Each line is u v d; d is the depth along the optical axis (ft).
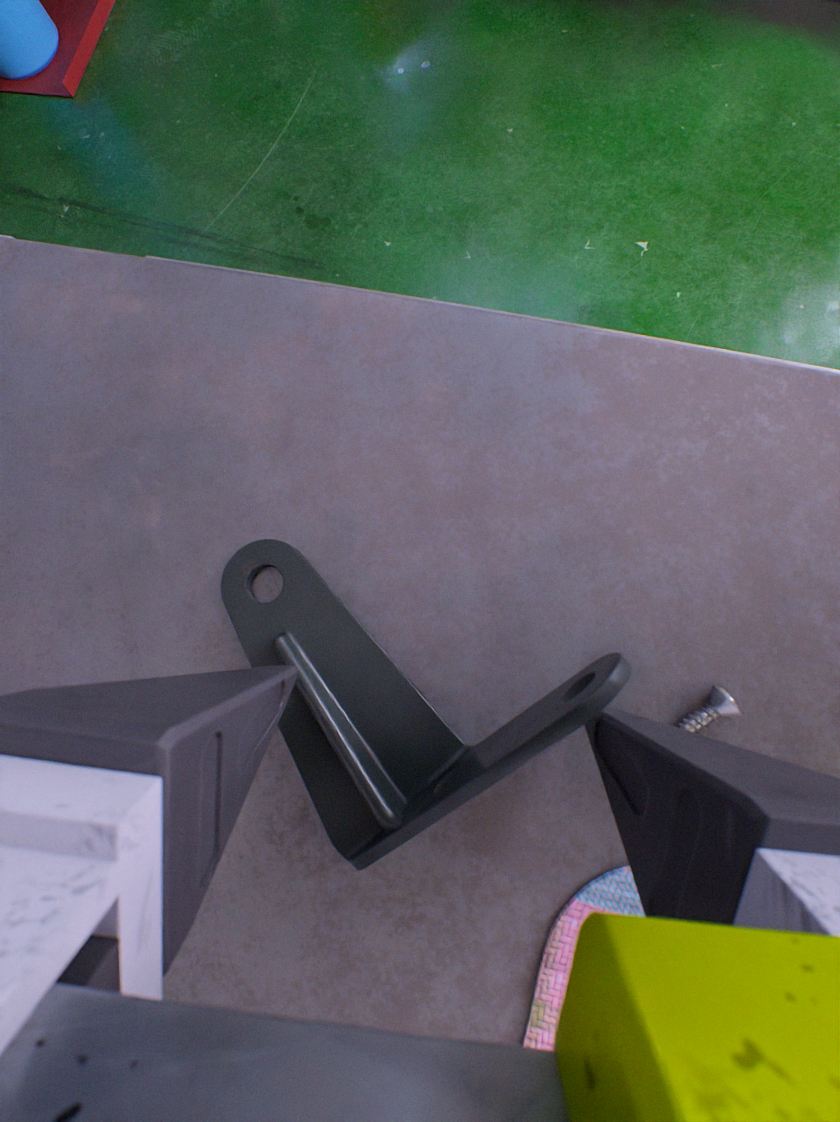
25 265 0.520
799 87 3.498
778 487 0.406
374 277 3.613
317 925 0.393
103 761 0.179
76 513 0.469
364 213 3.704
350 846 0.386
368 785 0.361
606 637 0.403
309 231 3.729
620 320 3.371
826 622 0.387
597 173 3.556
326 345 0.468
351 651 0.410
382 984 0.381
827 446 0.407
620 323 3.368
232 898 0.402
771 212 3.377
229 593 0.428
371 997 0.381
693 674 0.392
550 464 0.429
